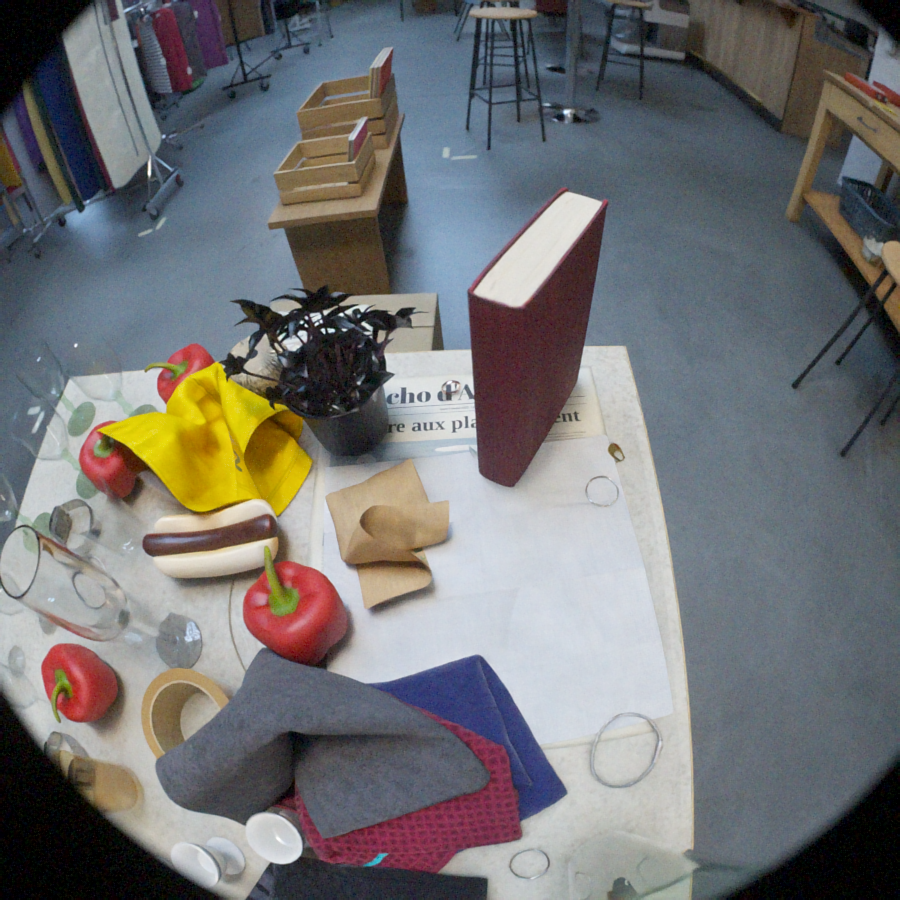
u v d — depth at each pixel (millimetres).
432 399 524
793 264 1815
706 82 3440
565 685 352
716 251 1846
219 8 2822
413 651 374
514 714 331
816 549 1100
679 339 1556
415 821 262
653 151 2401
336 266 1554
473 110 2761
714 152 2451
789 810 682
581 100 2883
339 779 268
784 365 1481
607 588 398
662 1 3240
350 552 391
